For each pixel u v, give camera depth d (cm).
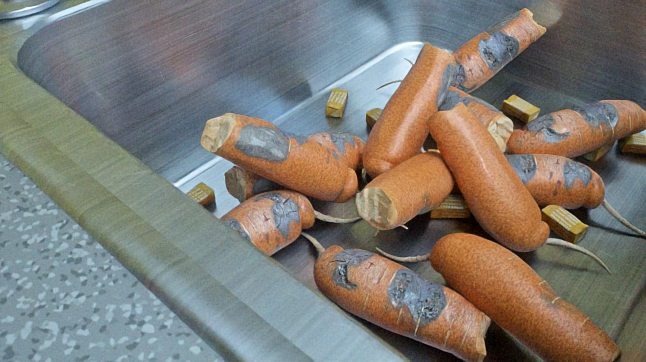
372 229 44.5
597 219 45.3
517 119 55.6
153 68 42.1
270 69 51.8
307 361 17.2
